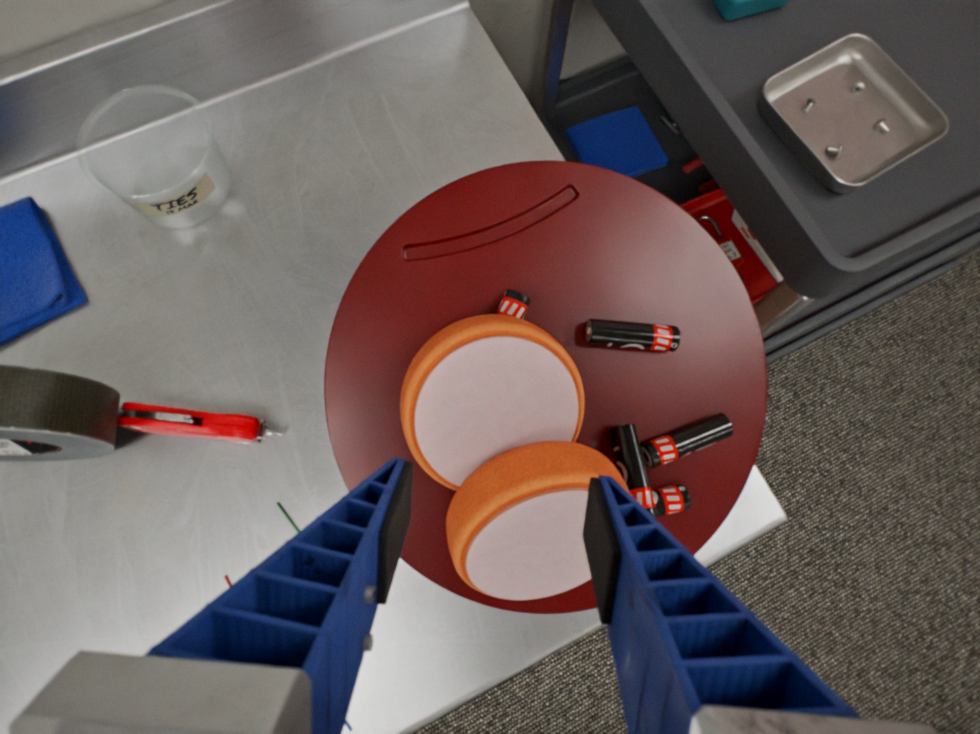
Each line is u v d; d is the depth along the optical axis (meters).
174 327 0.576
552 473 0.263
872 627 1.240
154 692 0.066
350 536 0.112
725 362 0.348
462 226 0.330
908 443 1.350
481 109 0.652
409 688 0.492
